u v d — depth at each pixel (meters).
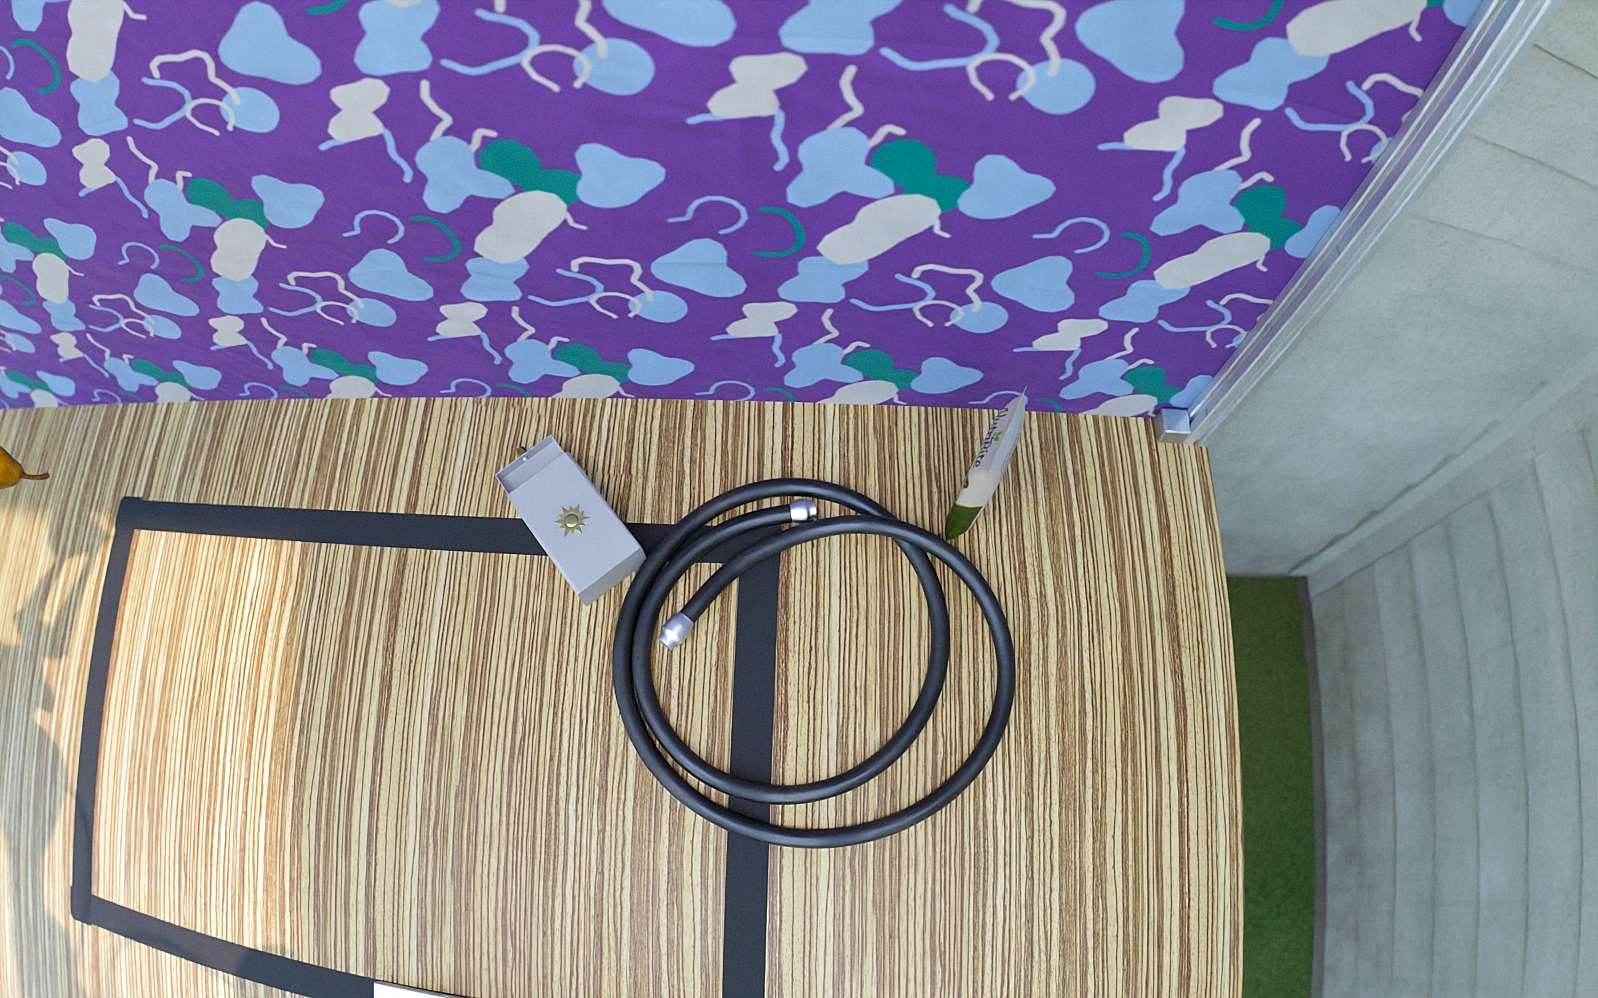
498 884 0.697
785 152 0.555
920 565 0.803
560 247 0.647
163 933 0.640
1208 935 0.694
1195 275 0.656
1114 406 0.866
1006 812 0.738
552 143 0.541
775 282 0.693
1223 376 0.780
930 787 0.746
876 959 0.688
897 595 0.809
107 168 0.495
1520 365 0.844
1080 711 0.773
